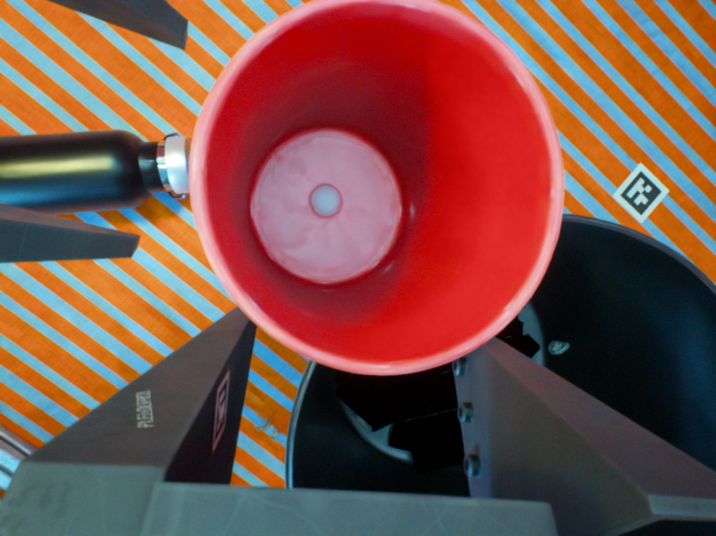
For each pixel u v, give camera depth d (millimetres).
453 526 60
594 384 481
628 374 439
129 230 491
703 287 320
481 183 175
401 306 177
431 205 206
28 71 466
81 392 503
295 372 526
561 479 93
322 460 402
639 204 549
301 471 338
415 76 164
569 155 534
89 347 499
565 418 94
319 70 158
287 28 124
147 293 500
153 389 89
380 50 153
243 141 159
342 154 218
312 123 209
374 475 492
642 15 527
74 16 466
